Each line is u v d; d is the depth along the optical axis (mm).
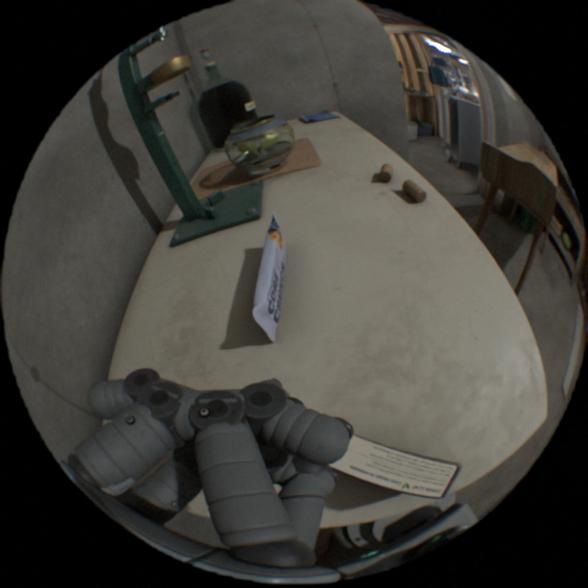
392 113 944
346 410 197
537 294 947
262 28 525
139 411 56
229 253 375
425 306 239
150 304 350
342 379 216
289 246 350
